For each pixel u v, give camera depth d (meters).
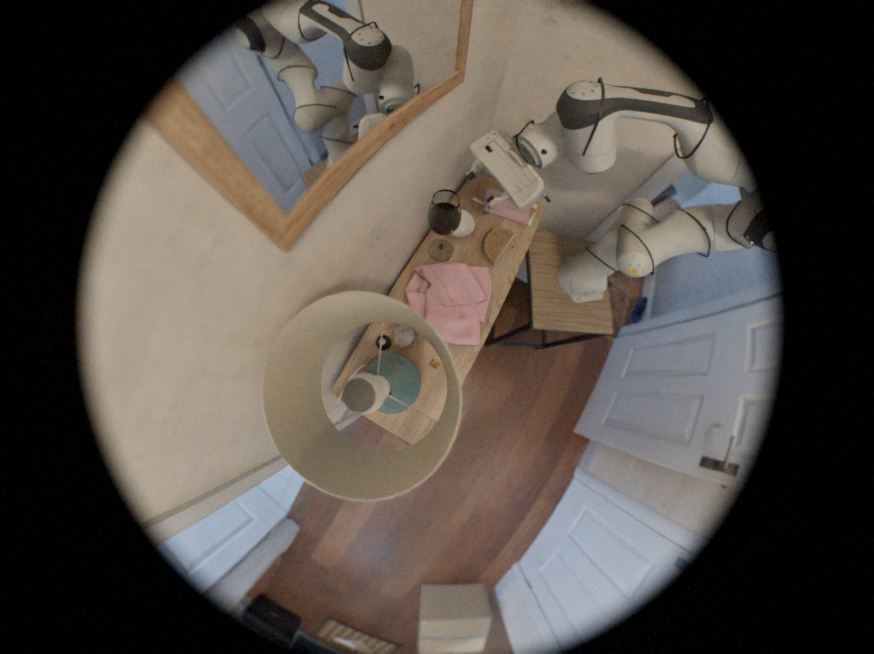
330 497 1.165
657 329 1.006
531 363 1.370
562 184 0.718
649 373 0.925
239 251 0.170
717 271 0.782
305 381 0.341
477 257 0.647
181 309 0.133
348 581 1.004
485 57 0.317
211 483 0.228
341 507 1.153
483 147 0.411
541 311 0.736
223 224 0.141
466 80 0.329
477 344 0.576
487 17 0.217
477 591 0.941
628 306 1.464
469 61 0.288
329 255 0.315
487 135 0.401
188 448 0.175
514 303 1.453
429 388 0.568
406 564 1.061
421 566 1.058
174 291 0.121
